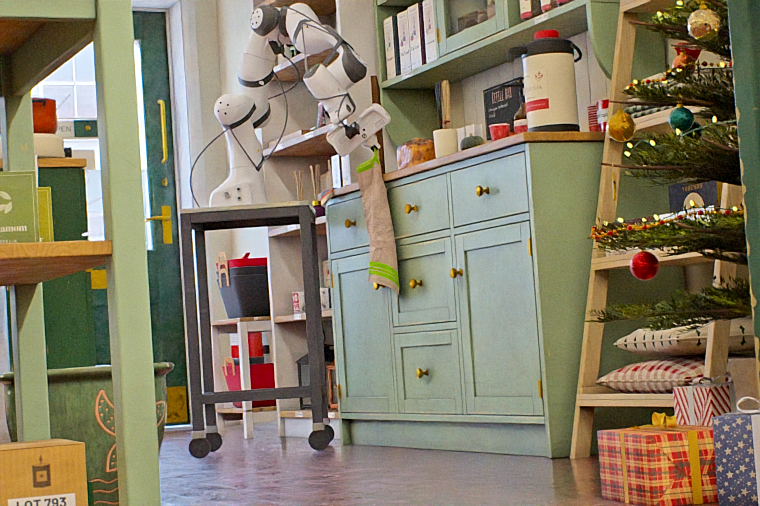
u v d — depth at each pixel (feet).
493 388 14.850
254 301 21.350
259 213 17.399
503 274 14.600
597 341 13.957
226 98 17.733
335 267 18.011
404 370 16.550
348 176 18.571
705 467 9.587
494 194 14.649
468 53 16.647
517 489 11.258
